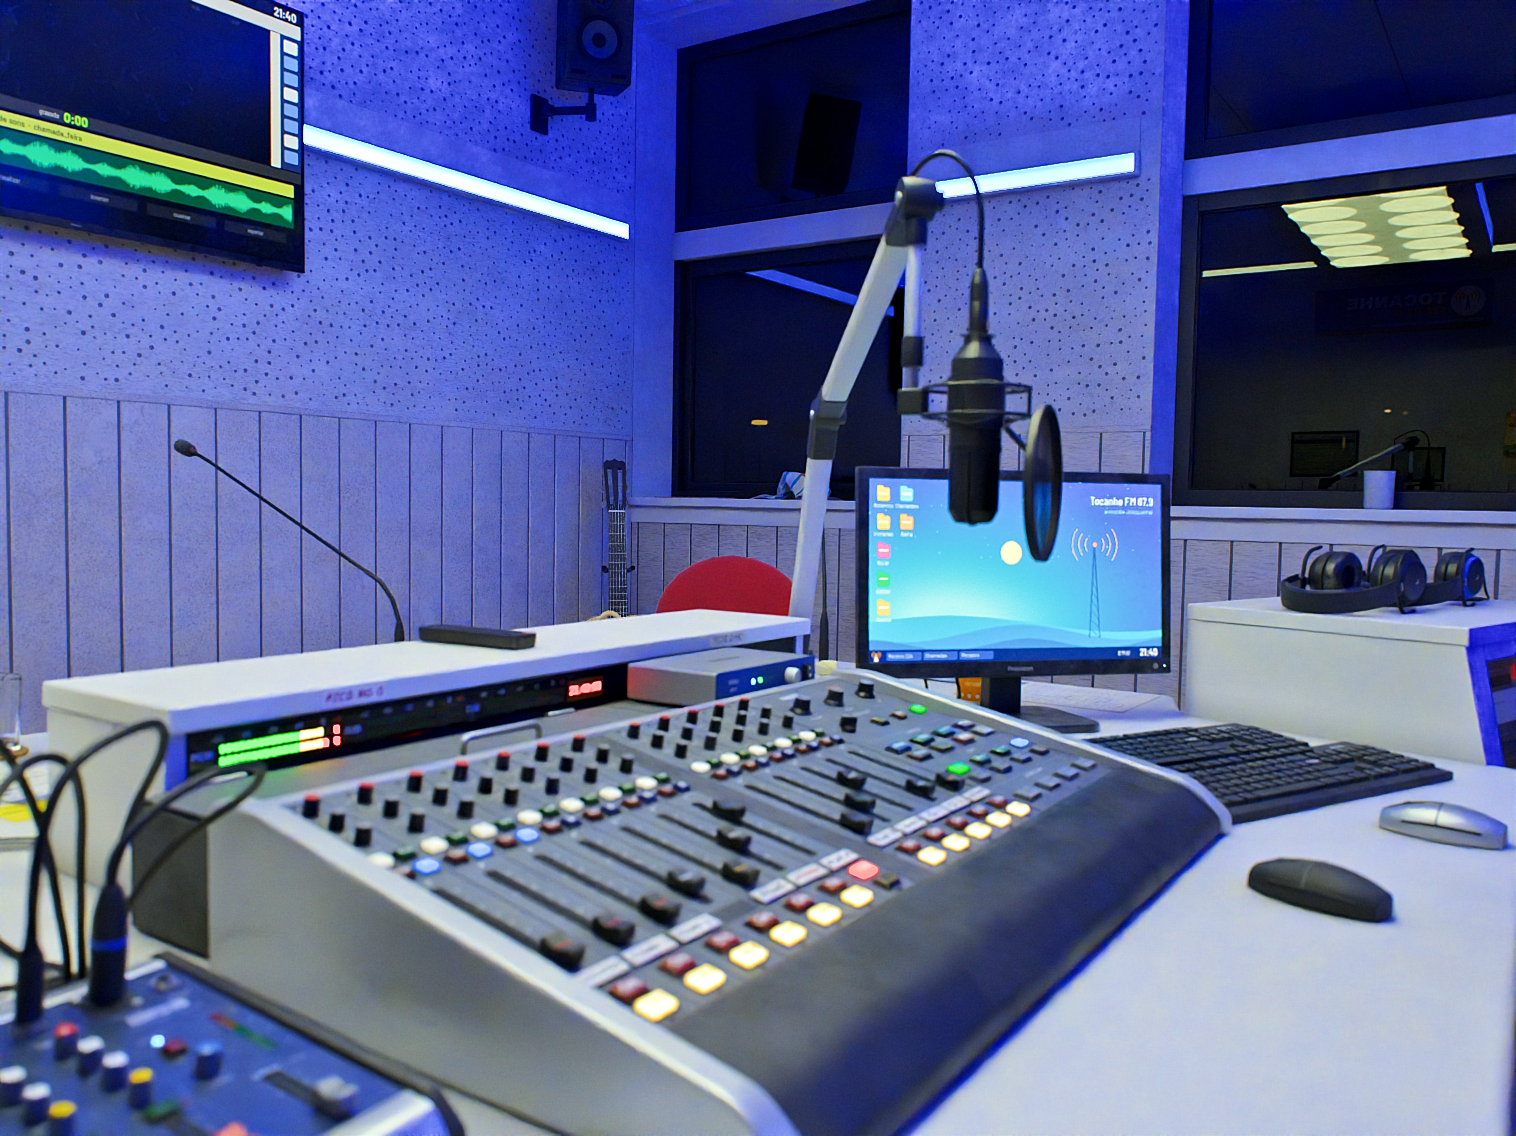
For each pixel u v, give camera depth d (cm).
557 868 78.8
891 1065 63.7
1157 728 178.3
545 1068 61.9
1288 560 296.0
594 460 398.0
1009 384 111.2
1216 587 305.9
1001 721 133.0
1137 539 182.1
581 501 393.6
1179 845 108.6
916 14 347.4
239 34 277.7
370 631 325.9
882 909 80.1
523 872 77.7
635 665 133.5
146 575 273.5
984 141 337.1
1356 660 168.5
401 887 69.7
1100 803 111.1
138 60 258.6
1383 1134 63.4
